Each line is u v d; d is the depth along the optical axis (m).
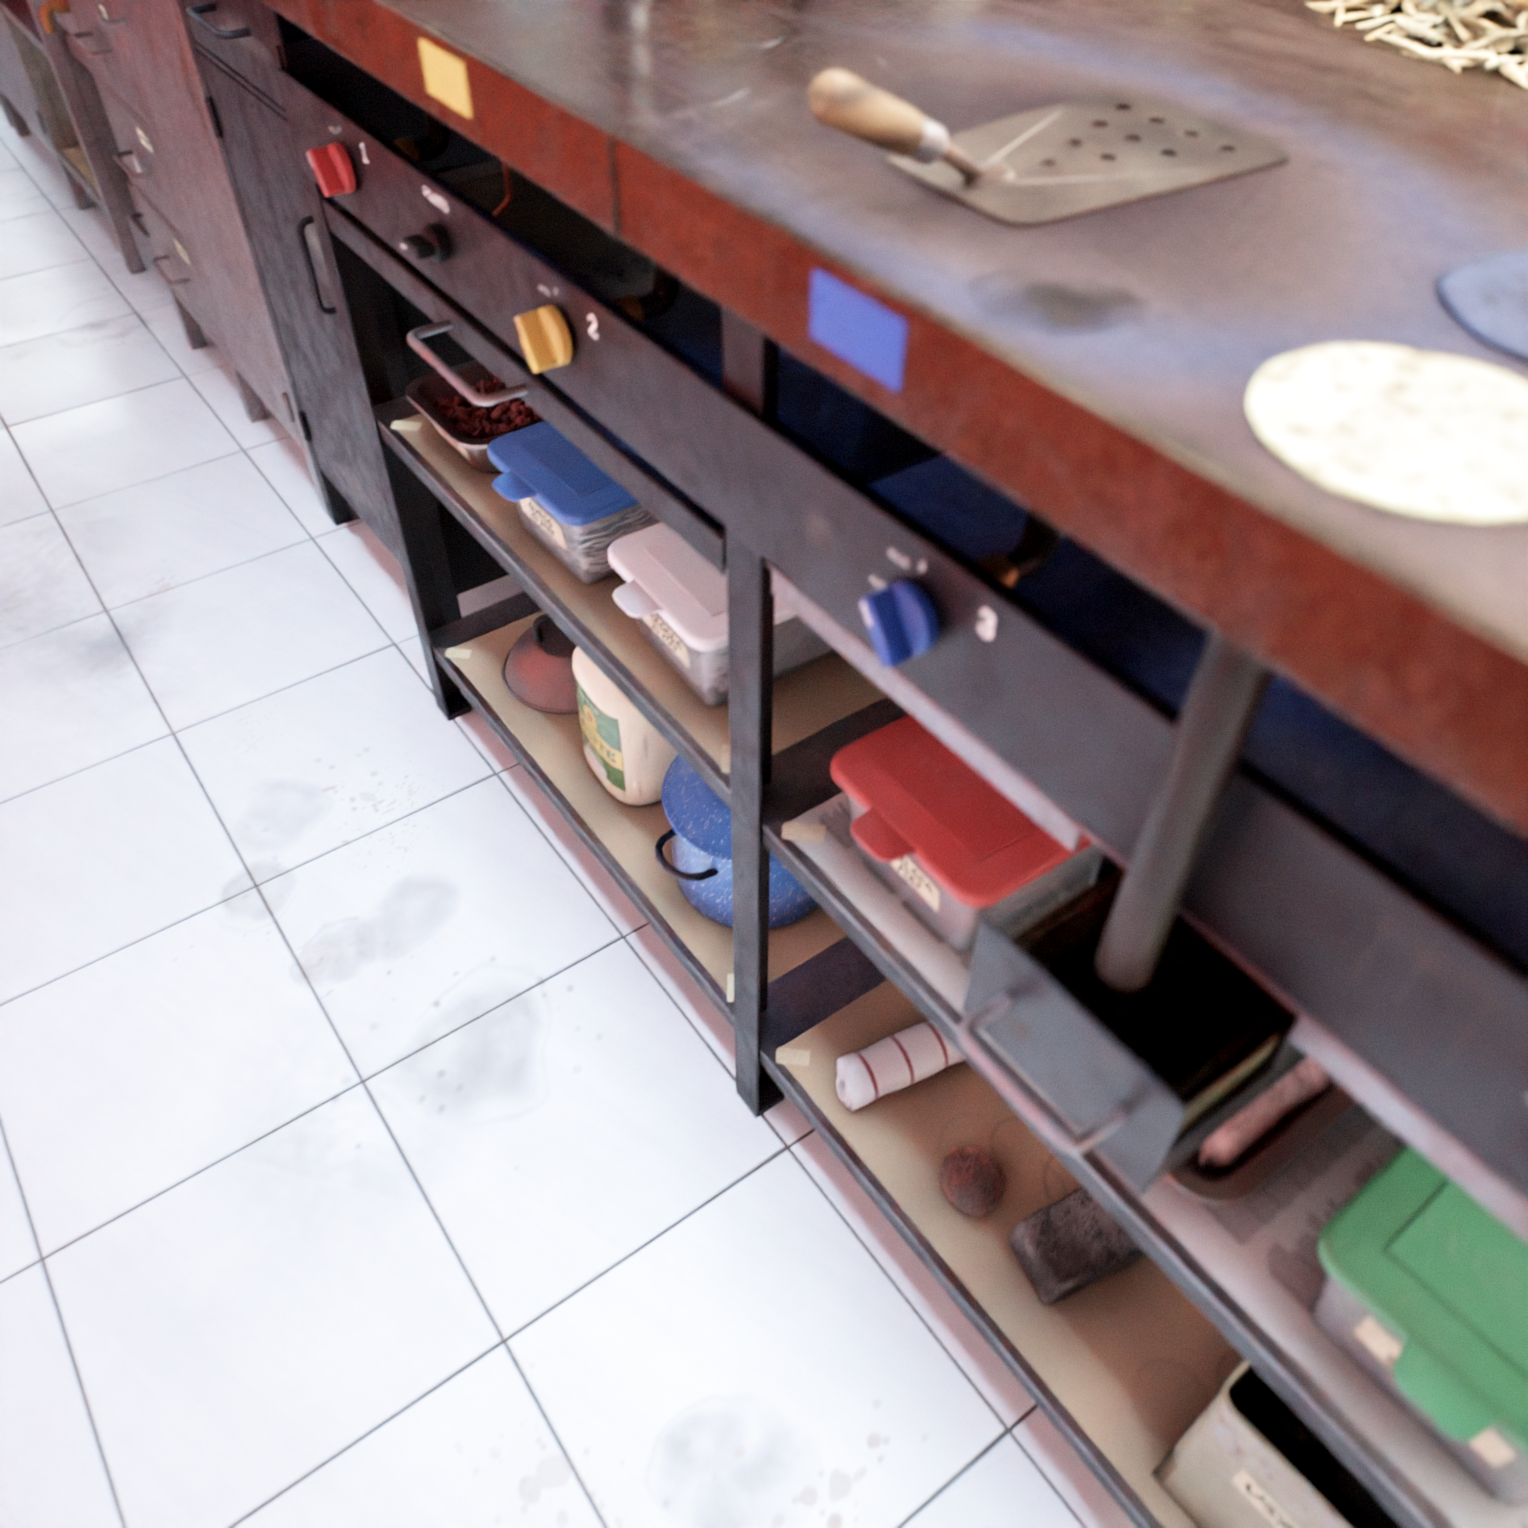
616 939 1.510
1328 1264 0.652
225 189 1.764
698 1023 1.425
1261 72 0.777
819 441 0.950
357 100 1.215
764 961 1.211
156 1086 1.363
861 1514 1.076
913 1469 1.101
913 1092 1.209
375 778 1.696
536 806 1.662
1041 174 0.648
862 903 0.935
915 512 0.847
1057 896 0.941
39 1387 1.145
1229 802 0.528
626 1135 1.326
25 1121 1.333
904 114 0.580
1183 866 0.519
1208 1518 0.927
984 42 0.818
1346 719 0.704
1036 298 0.547
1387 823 0.648
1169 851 0.513
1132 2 0.887
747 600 0.837
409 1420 1.127
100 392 2.430
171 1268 1.223
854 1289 1.212
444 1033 1.414
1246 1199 0.773
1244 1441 0.832
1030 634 0.591
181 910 1.534
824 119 0.562
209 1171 1.294
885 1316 1.195
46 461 2.254
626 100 0.733
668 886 1.388
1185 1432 0.996
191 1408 1.133
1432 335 0.529
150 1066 1.381
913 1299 1.206
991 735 0.653
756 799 0.968
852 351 0.517
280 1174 1.292
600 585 1.210
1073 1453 1.111
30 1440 1.113
